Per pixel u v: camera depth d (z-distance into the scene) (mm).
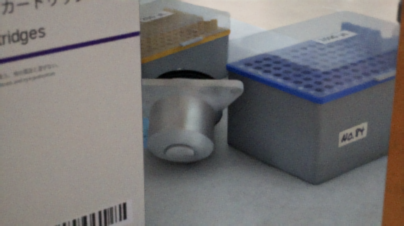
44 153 450
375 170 632
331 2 1950
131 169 490
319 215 568
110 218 492
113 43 455
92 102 459
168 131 604
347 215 568
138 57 468
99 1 442
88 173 472
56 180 461
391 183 382
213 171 630
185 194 596
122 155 483
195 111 613
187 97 617
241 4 1933
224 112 740
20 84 429
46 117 444
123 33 457
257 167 637
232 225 555
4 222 449
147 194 596
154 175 624
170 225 555
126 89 470
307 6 1917
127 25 457
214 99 624
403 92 364
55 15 429
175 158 625
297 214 569
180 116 608
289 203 583
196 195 594
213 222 559
